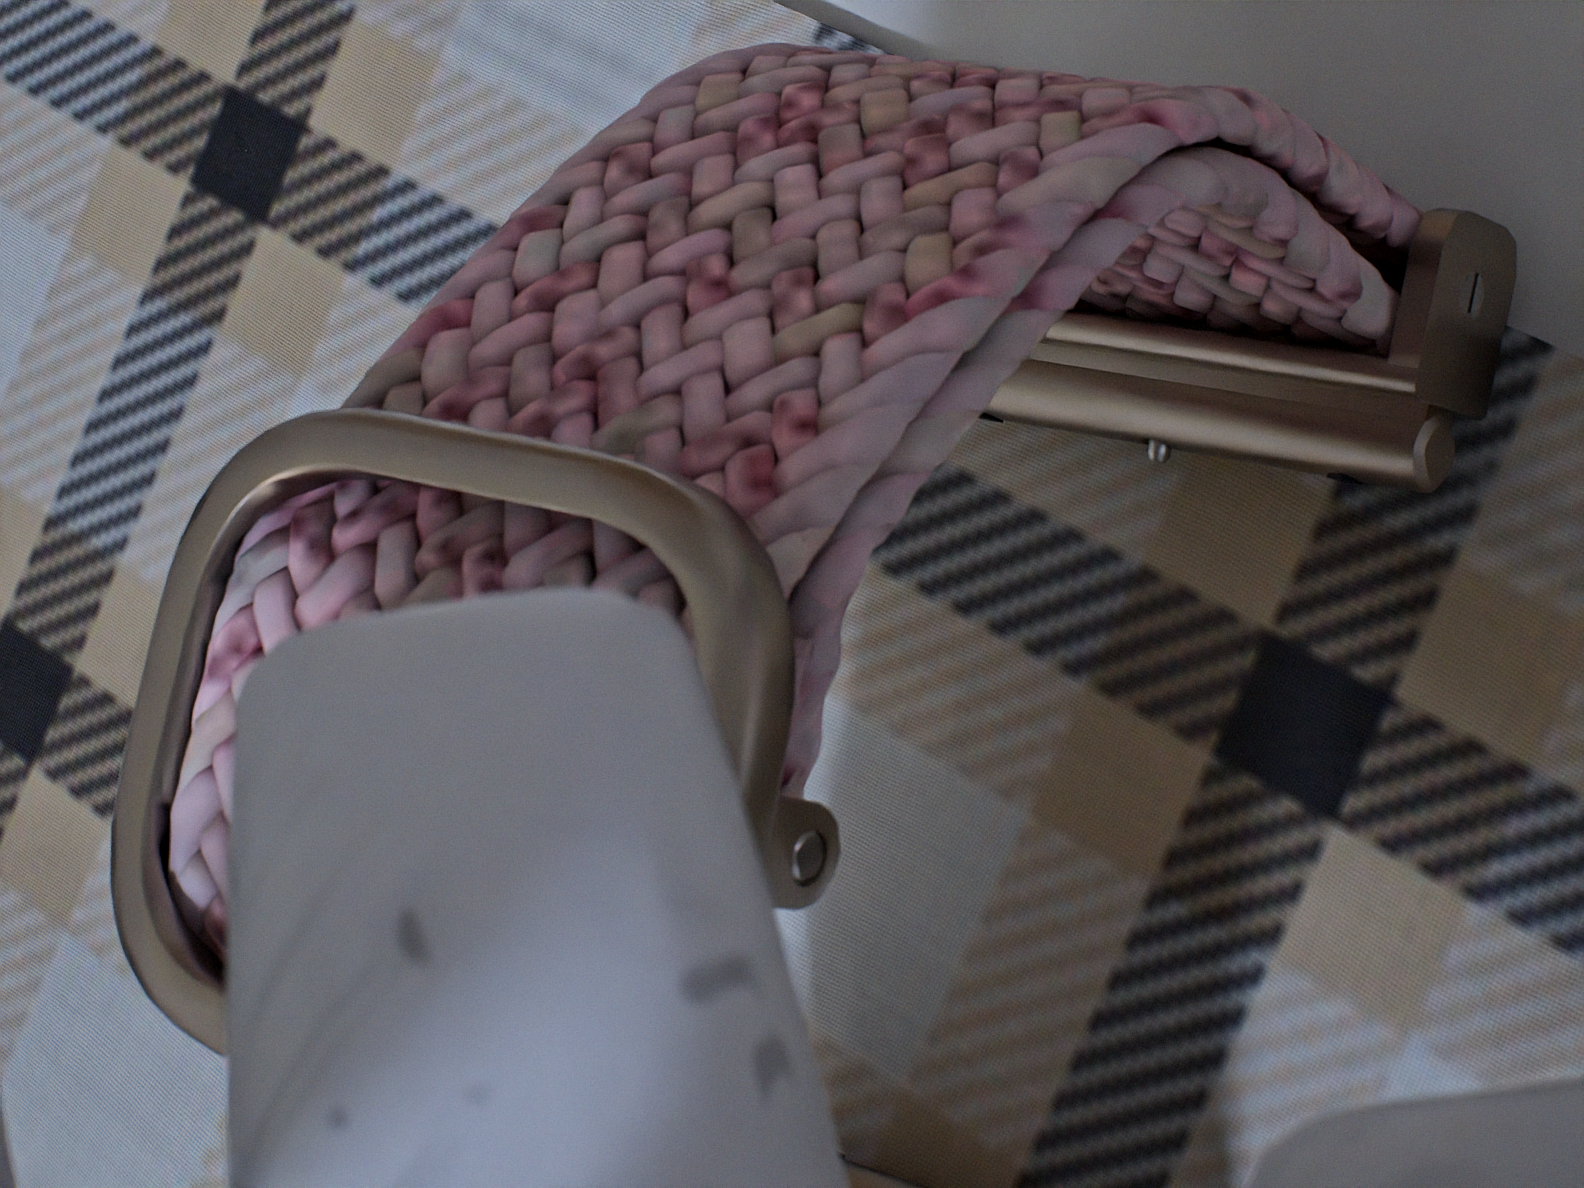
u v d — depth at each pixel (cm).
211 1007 13.7
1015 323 14.0
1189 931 16.8
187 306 21.4
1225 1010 16.7
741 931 7.7
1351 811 16.5
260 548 14.2
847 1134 17.7
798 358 13.8
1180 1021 16.8
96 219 22.0
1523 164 16.7
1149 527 17.4
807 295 14.0
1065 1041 17.1
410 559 13.8
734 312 14.1
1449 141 17.0
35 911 21.2
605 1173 7.3
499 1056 7.4
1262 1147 16.4
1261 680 16.9
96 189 22.0
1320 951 16.4
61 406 21.8
